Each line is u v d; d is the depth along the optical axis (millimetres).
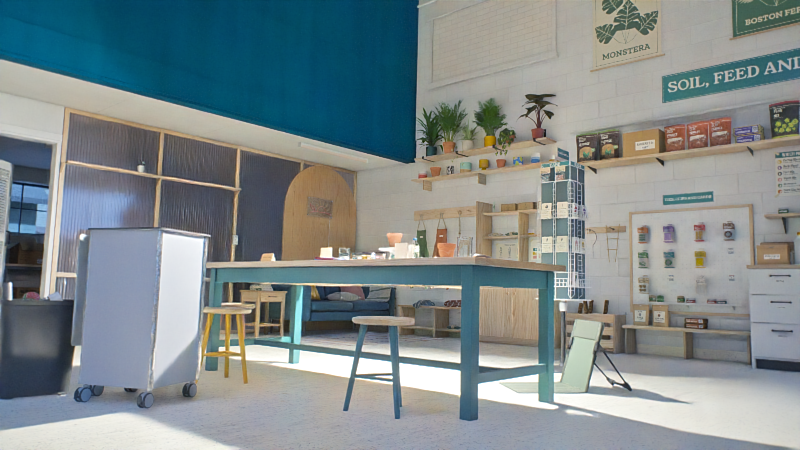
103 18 5725
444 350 6358
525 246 7531
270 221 11144
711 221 6199
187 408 3005
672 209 6455
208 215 12448
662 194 6572
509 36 8058
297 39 7441
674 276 6385
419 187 8858
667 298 6410
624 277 6758
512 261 3116
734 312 5983
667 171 6560
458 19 8660
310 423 2738
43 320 3217
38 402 3062
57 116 6505
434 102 8824
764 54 6048
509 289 7314
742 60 6163
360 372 4486
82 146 8461
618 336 6514
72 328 3187
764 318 5333
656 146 6410
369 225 9459
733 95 6200
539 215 5006
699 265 6158
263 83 7035
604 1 7191
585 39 7344
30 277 9997
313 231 8938
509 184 7855
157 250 3050
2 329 3125
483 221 7821
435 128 8404
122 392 3406
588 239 7077
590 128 7192
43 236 10172
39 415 2763
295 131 7360
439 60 8821
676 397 3711
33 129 6328
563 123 7430
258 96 6951
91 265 3165
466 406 2888
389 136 8550
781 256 5352
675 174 6502
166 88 6133
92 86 5880
